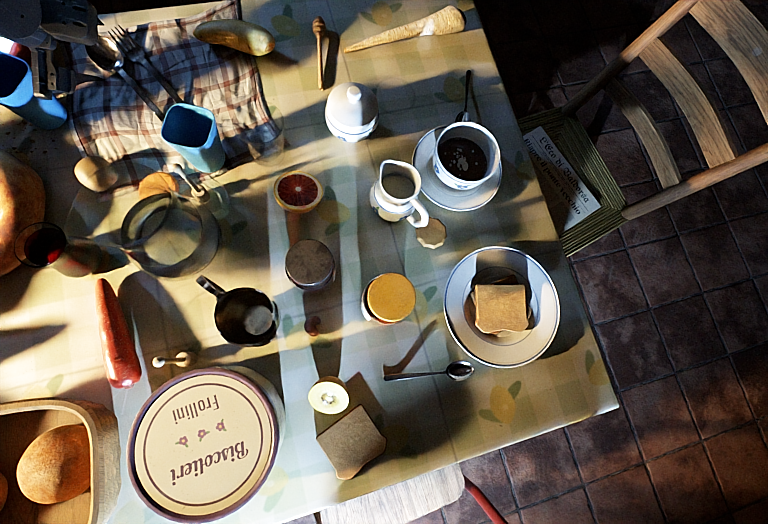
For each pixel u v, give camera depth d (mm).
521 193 675
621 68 933
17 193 529
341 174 642
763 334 1534
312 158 642
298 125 652
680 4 782
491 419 586
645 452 1377
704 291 1548
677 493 1359
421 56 711
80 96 616
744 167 788
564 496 1312
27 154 588
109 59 633
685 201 1625
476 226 651
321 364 574
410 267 622
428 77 703
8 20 379
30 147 591
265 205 615
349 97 565
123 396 533
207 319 568
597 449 1360
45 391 523
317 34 675
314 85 672
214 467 445
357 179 644
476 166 633
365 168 650
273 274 593
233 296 534
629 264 1530
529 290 625
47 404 456
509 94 1638
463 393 589
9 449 499
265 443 456
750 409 1464
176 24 664
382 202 568
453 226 646
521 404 596
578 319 637
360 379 576
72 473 464
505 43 1693
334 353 579
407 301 508
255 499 526
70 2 428
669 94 1742
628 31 1788
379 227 630
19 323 537
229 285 582
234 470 446
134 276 569
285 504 529
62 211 576
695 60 1798
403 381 582
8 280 547
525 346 599
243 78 657
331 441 545
